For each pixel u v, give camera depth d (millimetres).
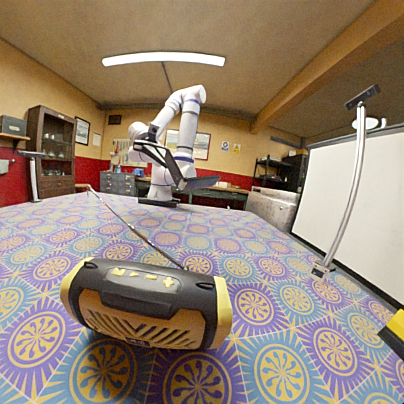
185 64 980
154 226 499
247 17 415
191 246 391
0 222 190
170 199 881
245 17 419
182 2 346
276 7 291
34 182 428
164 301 88
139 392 52
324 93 880
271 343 118
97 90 1294
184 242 410
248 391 61
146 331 82
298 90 838
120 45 656
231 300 204
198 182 285
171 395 56
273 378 70
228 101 1616
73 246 255
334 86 726
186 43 712
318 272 247
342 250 374
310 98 1054
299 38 449
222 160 2258
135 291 89
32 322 64
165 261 298
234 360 99
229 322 89
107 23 407
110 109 1780
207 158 2221
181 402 50
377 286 192
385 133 202
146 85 1340
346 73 522
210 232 522
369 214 282
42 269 150
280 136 2160
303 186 678
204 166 2275
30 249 176
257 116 1820
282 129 2092
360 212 320
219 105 1767
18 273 110
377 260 221
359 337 79
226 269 298
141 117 2008
